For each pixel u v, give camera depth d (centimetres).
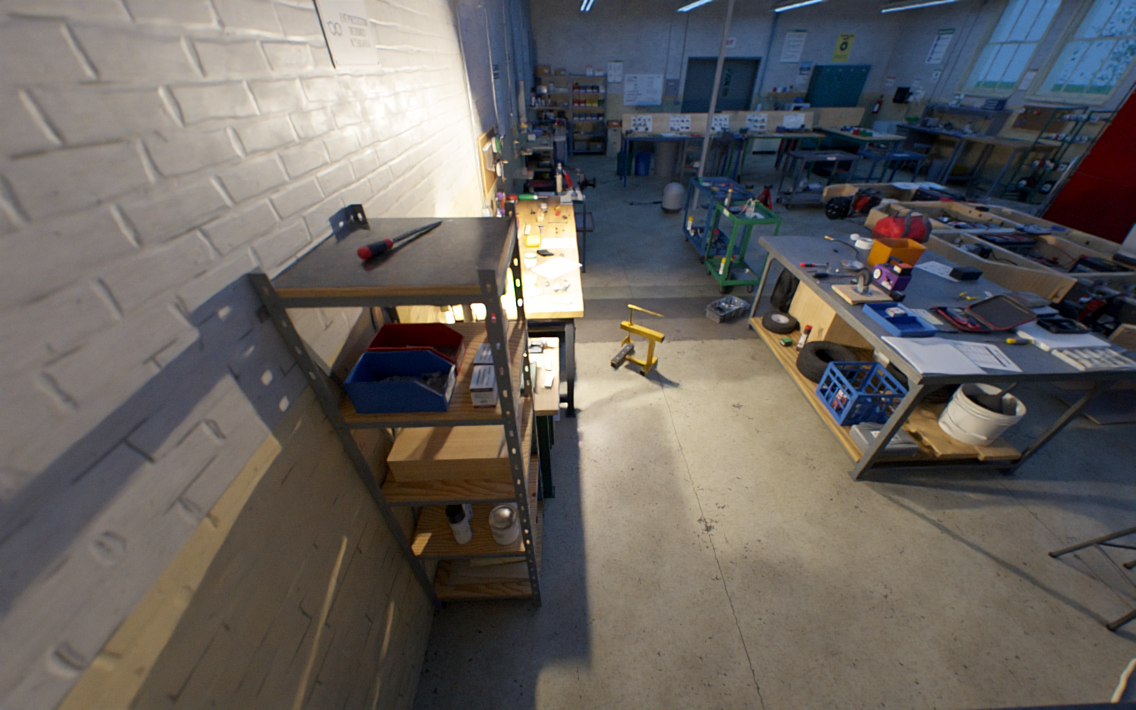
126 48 57.0
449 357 120.2
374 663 124.4
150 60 60.3
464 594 174.9
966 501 225.1
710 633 173.1
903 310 222.6
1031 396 295.8
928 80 892.1
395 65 151.1
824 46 976.7
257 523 79.0
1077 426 271.4
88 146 52.2
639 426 271.6
